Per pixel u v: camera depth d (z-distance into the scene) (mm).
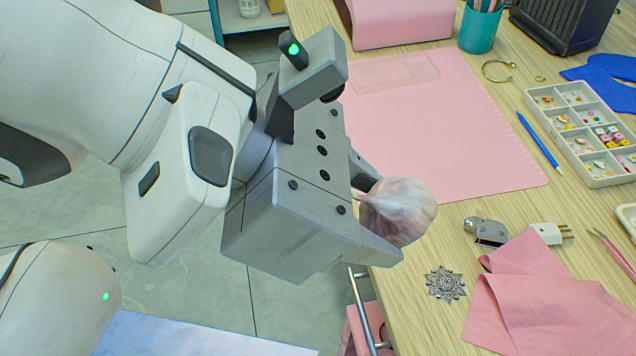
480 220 703
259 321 1447
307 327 1433
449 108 883
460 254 686
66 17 228
